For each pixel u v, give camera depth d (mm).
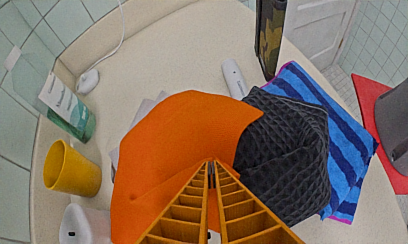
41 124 228
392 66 610
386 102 251
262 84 255
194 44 330
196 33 346
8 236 94
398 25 425
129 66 352
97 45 378
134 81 325
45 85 178
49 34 278
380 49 668
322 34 826
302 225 165
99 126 299
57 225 189
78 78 406
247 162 149
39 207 167
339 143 159
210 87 274
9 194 122
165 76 308
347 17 755
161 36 372
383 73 719
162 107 225
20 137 174
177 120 195
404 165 198
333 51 1030
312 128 132
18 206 132
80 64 386
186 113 189
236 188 81
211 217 154
